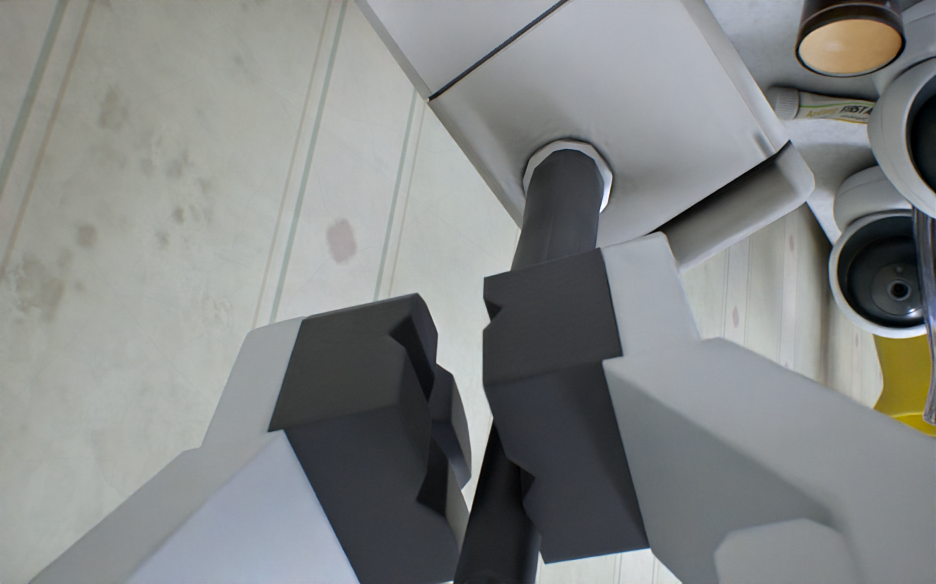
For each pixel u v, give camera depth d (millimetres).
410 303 73
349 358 68
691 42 141
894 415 780
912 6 497
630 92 145
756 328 672
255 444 62
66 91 219
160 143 241
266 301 269
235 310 259
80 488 217
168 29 245
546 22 143
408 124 332
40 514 208
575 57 144
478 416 359
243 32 268
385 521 68
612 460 64
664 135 147
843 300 662
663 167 149
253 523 61
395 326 70
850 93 599
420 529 68
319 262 289
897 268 635
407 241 328
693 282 567
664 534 64
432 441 73
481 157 153
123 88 233
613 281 67
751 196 149
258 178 269
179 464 63
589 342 61
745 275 657
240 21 267
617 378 58
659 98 145
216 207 256
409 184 330
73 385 217
